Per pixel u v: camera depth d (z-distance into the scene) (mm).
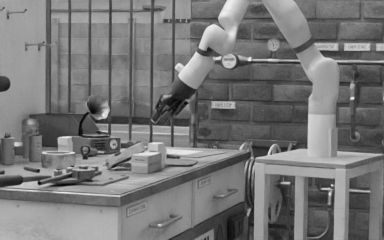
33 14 4011
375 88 4835
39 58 4074
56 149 3856
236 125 5067
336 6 4870
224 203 3660
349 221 4916
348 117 4885
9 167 3247
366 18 4831
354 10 4843
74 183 2849
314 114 3330
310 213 4976
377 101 4836
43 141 3960
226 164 3624
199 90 5115
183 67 3237
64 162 3218
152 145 3251
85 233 2721
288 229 4752
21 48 3925
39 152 3419
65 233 2740
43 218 2758
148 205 2906
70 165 3234
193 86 3172
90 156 3606
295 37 3309
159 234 3004
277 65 4980
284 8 3277
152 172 3161
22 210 2777
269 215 5045
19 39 3907
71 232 2734
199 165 3373
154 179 2989
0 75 3774
